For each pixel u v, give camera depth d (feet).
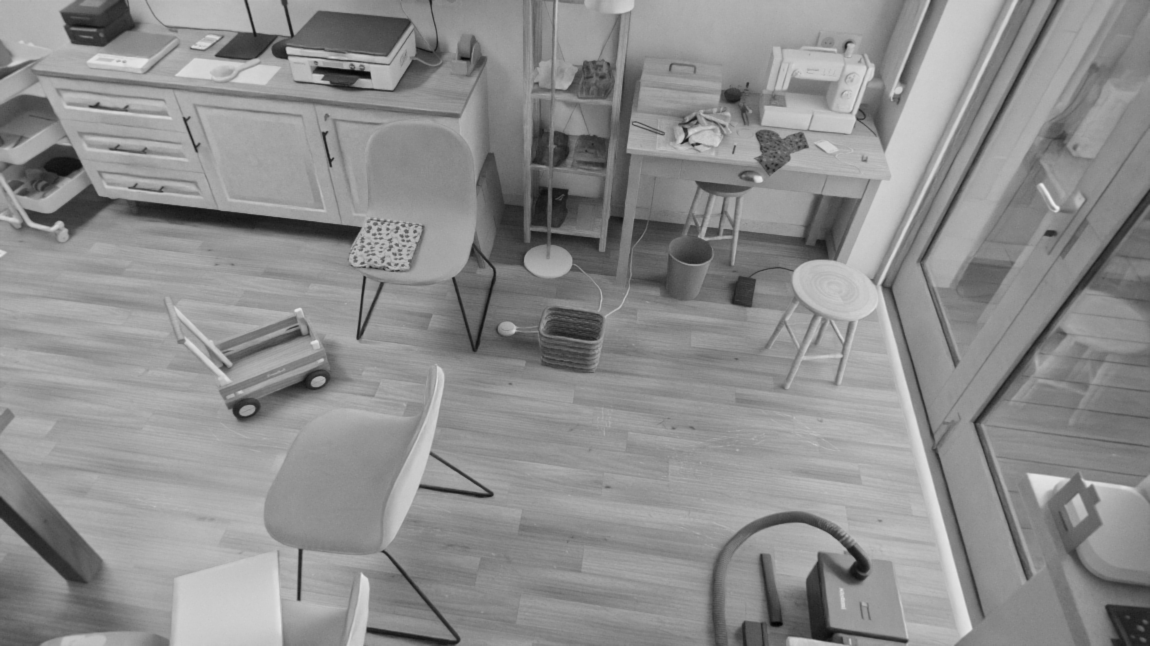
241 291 10.394
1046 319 6.894
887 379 9.610
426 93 9.456
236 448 8.500
